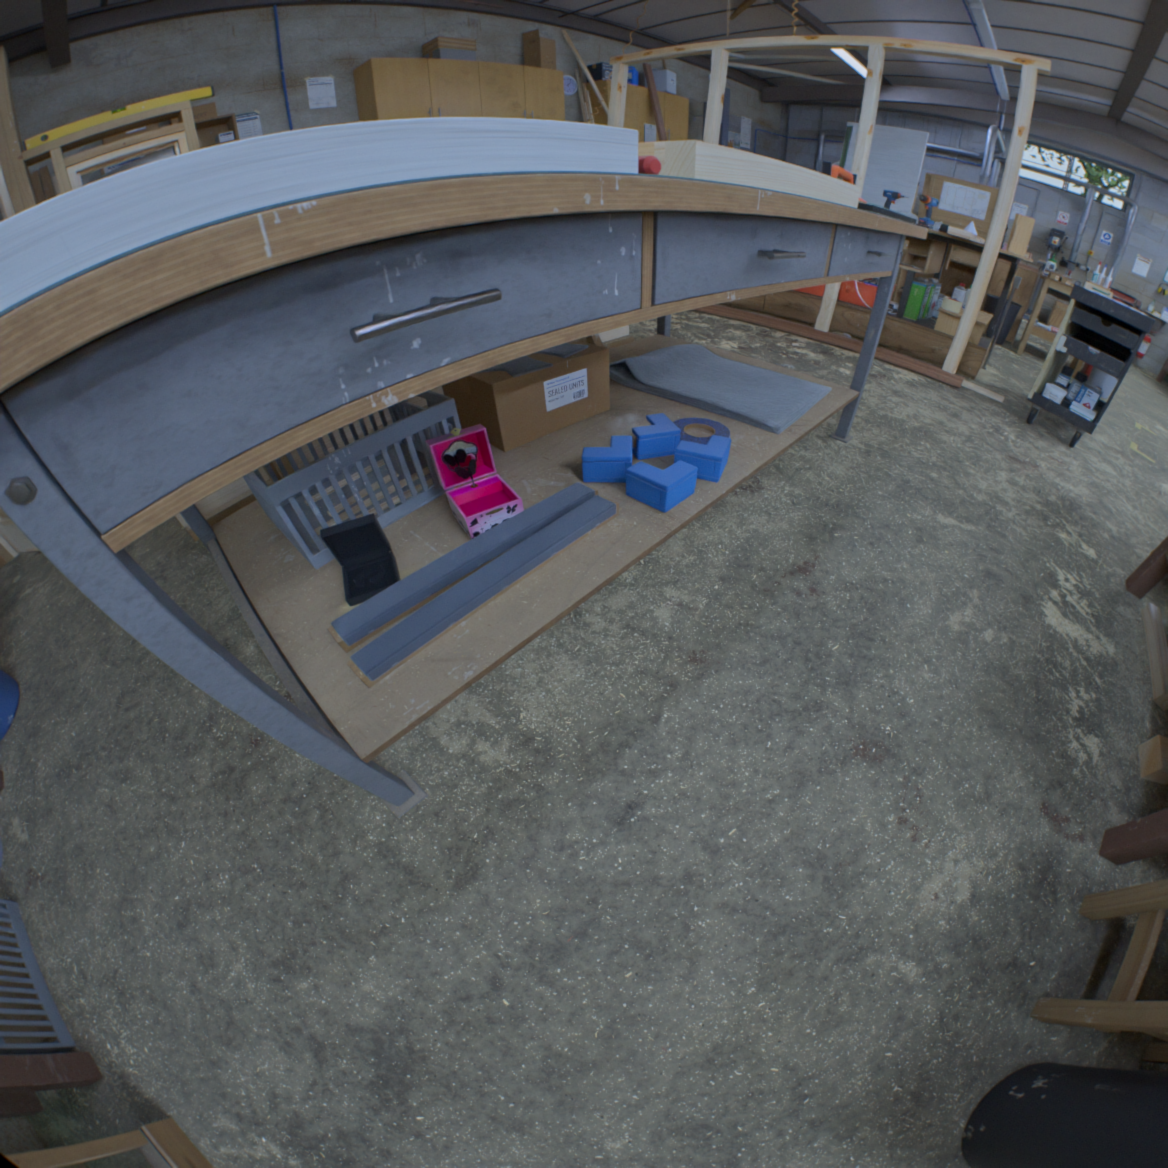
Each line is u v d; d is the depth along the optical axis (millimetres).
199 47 910
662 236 440
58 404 161
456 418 904
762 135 4893
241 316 224
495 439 1100
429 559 848
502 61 2317
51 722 735
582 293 422
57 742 700
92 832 569
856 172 1657
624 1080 389
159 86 974
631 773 771
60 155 529
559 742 815
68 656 890
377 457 1105
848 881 607
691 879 634
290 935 522
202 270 158
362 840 665
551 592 788
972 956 468
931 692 854
